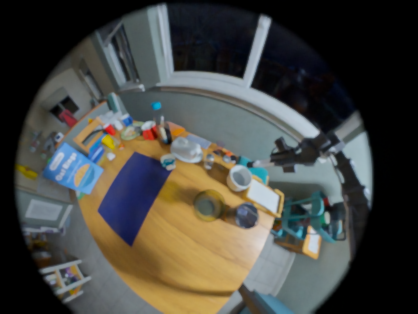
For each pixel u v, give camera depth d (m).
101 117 0.804
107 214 0.321
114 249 0.259
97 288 0.450
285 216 0.570
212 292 0.201
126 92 0.803
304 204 0.585
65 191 1.009
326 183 0.301
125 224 0.309
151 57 0.332
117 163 0.444
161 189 0.378
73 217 0.889
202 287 0.213
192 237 0.301
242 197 0.349
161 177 0.398
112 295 0.461
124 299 0.473
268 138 0.493
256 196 0.327
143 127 0.440
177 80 0.529
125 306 0.416
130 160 0.444
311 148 0.125
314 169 0.345
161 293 0.195
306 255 0.439
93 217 0.309
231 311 0.448
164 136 0.415
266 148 0.562
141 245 0.281
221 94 0.439
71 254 0.581
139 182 0.389
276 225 0.765
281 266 0.647
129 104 1.051
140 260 0.254
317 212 0.283
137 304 0.471
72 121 0.556
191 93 0.544
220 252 0.274
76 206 0.987
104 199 0.351
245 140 0.642
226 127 0.657
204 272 0.242
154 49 0.268
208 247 0.285
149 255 0.266
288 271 0.538
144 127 0.448
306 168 0.396
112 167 0.433
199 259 0.266
